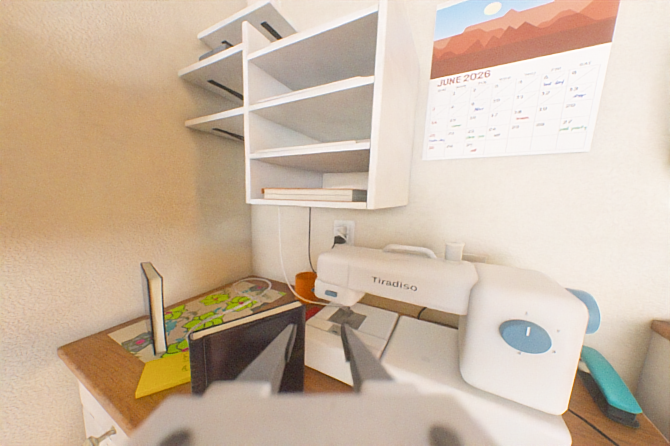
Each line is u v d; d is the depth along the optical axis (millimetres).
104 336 505
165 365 411
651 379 409
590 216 438
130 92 527
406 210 602
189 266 692
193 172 672
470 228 537
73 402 498
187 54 624
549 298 261
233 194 802
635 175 405
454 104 517
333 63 427
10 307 411
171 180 623
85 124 469
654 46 378
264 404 54
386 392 69
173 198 632
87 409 461
